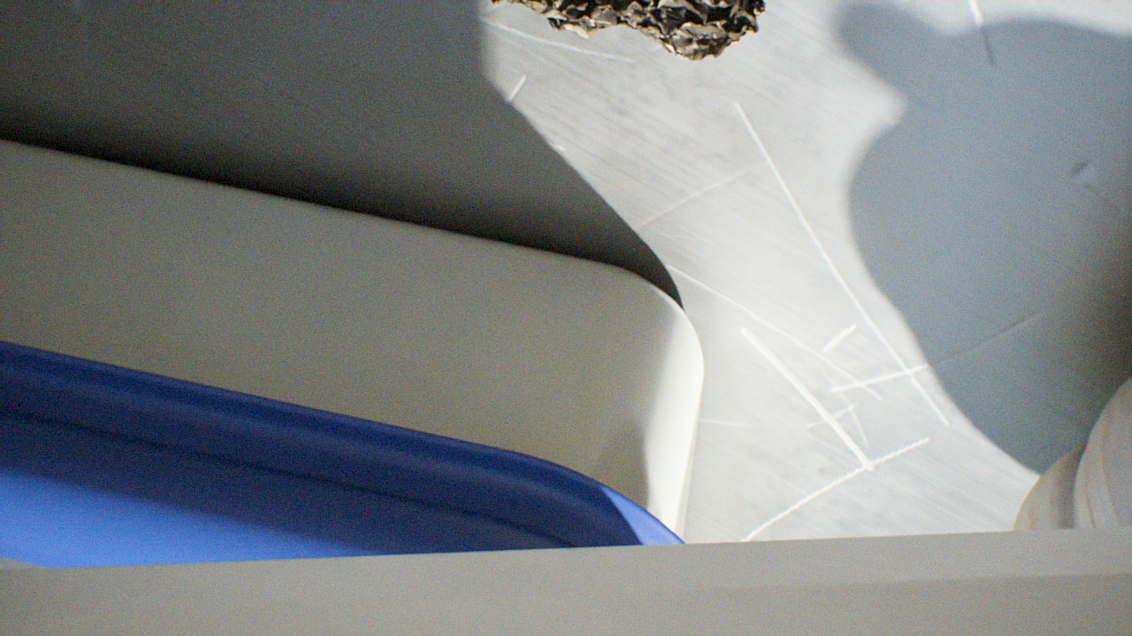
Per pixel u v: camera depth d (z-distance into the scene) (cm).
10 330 28.2
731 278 30.1
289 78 29.8
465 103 29.4
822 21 27.6
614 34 28.3
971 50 27.4
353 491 25.6
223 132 30.5
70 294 28.7
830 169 28.8
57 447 25.7
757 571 6.5
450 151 29.9
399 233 30.0
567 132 29.3
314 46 29.4
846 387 30.7
